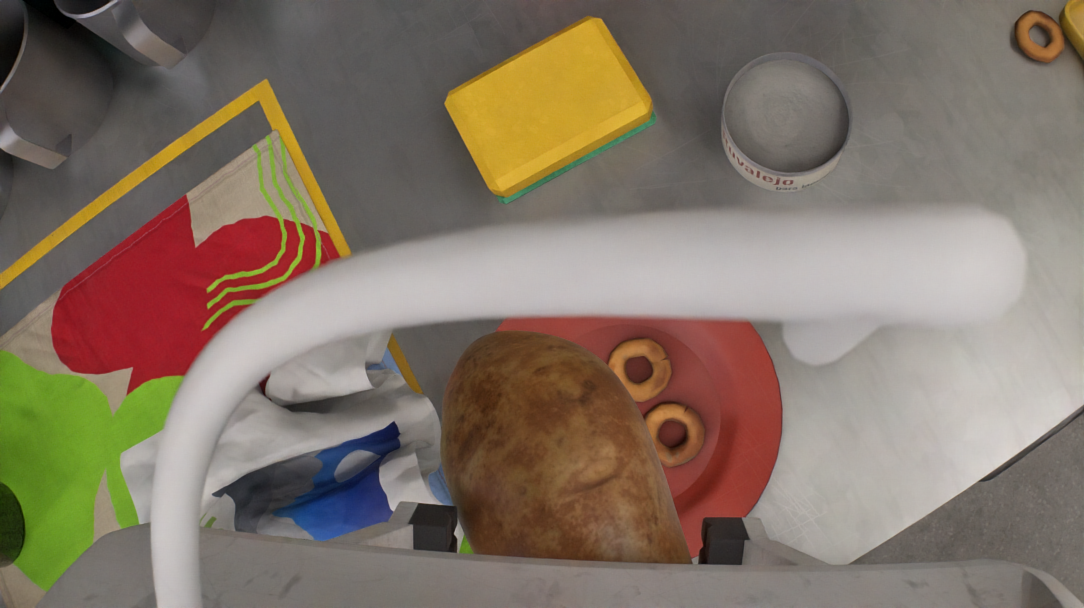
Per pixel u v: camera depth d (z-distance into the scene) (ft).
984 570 0.532
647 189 1.795
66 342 2.006
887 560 4.185
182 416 0.195
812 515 1.624
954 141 1.686
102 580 0.493
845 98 1.640
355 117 1.950
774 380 1.626
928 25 1.736
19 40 2.026
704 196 1.770
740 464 1.619
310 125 1.969
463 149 1.886
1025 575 0.511
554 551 0.659
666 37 1.842
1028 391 1.575
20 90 1.791
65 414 1.974
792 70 1.681
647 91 1.830
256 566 0.538
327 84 1.979
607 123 1.723
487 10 1.933
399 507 0.724
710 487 1.632
